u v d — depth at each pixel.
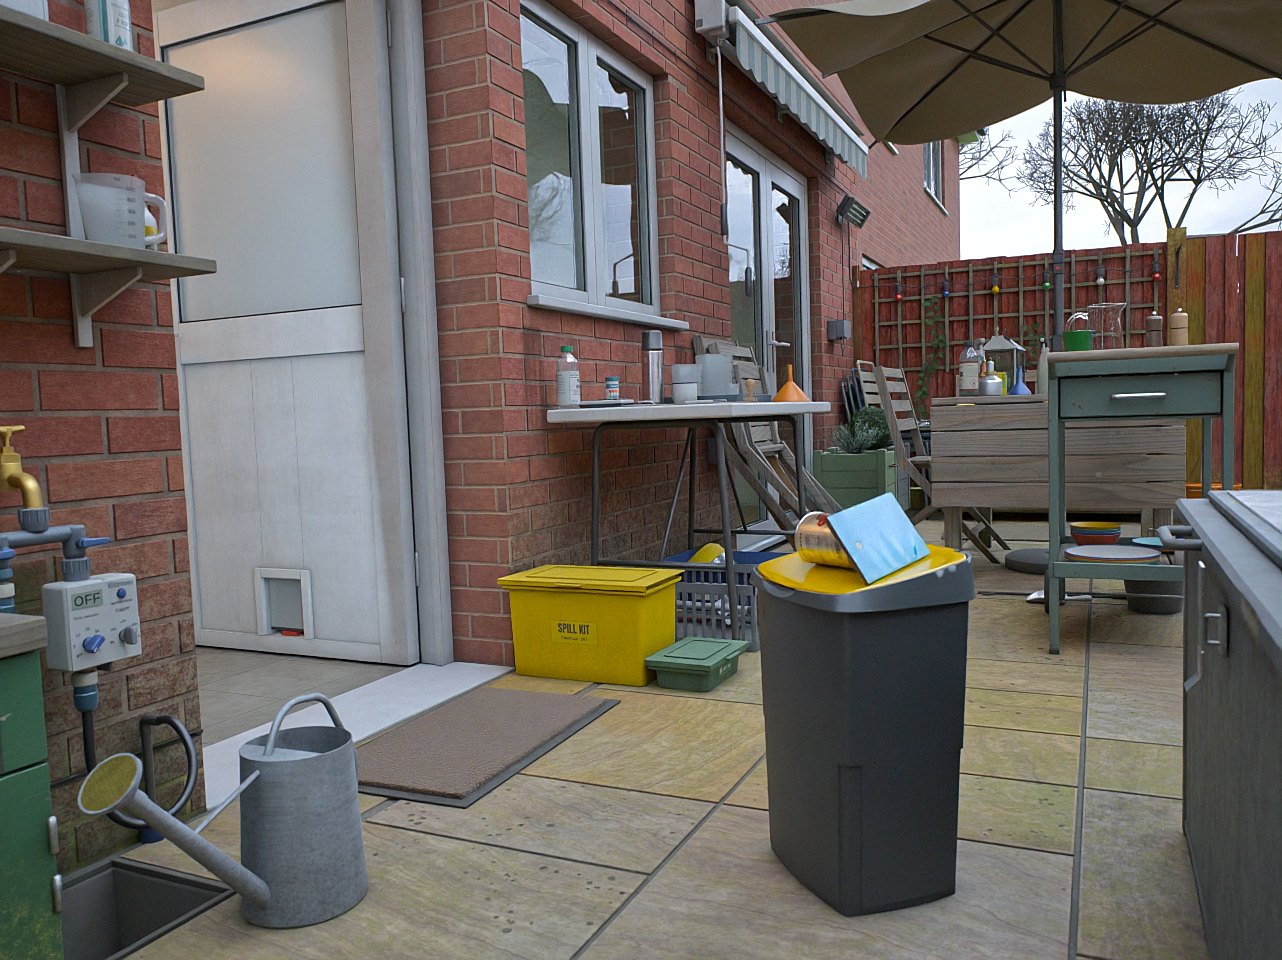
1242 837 0.952
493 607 2.832
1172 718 2.170
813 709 1.391
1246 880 0.927
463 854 1.612
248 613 3.121
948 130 4.993
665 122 3.851
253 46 2.936
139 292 1.718
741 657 2.840
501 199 2.757
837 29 3.807
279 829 1.385
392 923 1.398
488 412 2.786
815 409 3.450
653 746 2.105
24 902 1.166
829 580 1.398
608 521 3.357
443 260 2.810
